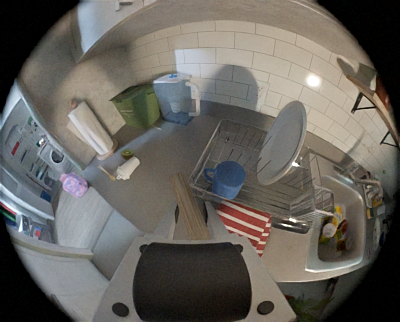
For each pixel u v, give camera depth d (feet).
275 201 1.076
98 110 1.466
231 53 1.026
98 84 1.228
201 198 1.175
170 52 1.245
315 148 1.386
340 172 1.078
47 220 3.045
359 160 0.815
